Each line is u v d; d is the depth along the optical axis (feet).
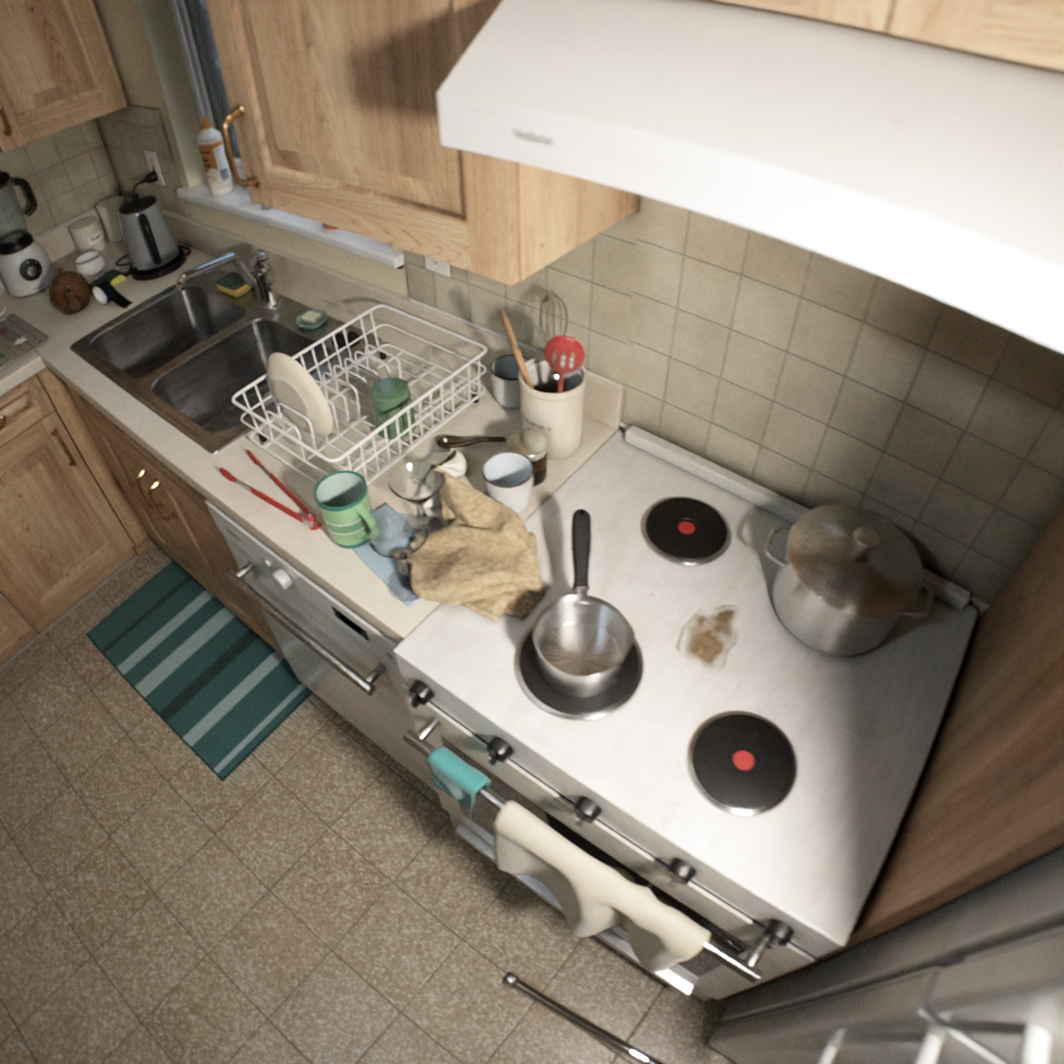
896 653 3.416
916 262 1.488
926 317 2.866
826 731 3.145
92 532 6.874
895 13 1.442
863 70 1.519
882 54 1.507
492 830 4.678
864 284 2.969
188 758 6.123
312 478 4.217
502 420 4.674
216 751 6.163
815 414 3.591
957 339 2.828
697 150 1.661
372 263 5.178
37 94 5.097
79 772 5.961
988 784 2.143
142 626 7.097
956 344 2.845
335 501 3.952
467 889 5.394
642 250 3.633
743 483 4.114
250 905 5.242
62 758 6.047
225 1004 4.689
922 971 2.102
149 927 5.053
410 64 2.472
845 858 2.732
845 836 2.798
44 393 5.738
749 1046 3.649
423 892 5.373
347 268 5.412
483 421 4.669
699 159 1.675
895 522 3.661
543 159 1.968
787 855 2.761
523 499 3.984
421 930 5.161
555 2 1.932
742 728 3.149
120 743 6.191
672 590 3.722
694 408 4.109
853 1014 2.343
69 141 6.301
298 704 6.518
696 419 4.152
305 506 4.172
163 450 4.550
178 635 7.028
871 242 1.531
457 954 5.035
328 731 6.353
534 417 4.189
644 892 3.064
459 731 3.602
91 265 6.309
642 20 1.795
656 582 3.759
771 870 2.722
